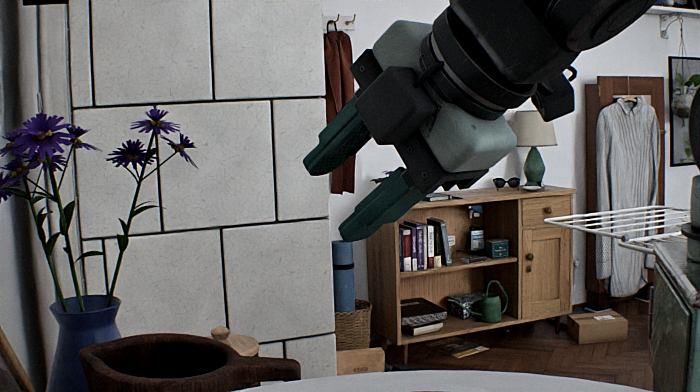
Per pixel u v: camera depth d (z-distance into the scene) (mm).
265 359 511
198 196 1356
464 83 395
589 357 3505
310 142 1426
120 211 1306
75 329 686
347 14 3655
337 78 3560
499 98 393
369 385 164
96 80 1269
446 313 3616
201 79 1338
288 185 1417
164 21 1303
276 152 1403
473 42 387
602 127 4047
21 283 1428
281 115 1400
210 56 1341
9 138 718
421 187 424
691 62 4532
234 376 492
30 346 1472
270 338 1431
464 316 3822
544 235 3765
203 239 1366
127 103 1294
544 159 4164
